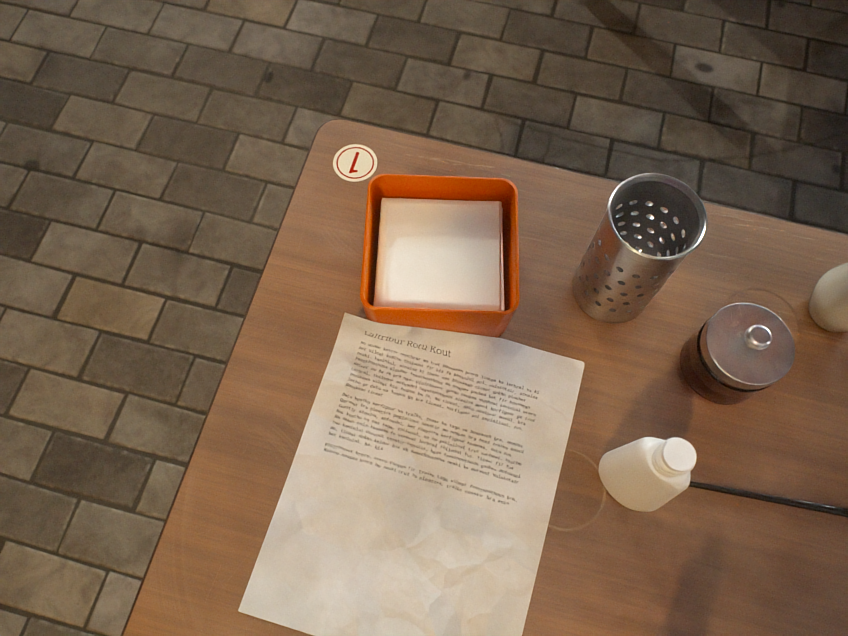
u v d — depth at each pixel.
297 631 0.545
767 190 1.563
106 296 1.456
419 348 0.621
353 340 0.620
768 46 1.704
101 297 1.455
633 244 0.626
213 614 0.548
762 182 1.570
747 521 0.578
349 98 1.636
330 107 1.627
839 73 1.678
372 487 0.583
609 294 0.584
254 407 0.606
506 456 0.593
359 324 0.603
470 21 1.719
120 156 1.574
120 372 1.399
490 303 0.587
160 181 1.553
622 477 0.534
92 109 1.616
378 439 0.597
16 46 1.679
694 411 0.609
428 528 0.572
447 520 0.574
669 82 1.664
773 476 0.591
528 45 1.699
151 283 1.466
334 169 0.689
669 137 1.607
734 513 0.580
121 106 1.624
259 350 0.624
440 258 0.601
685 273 0.655
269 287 0.645
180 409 1.376
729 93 1.654
